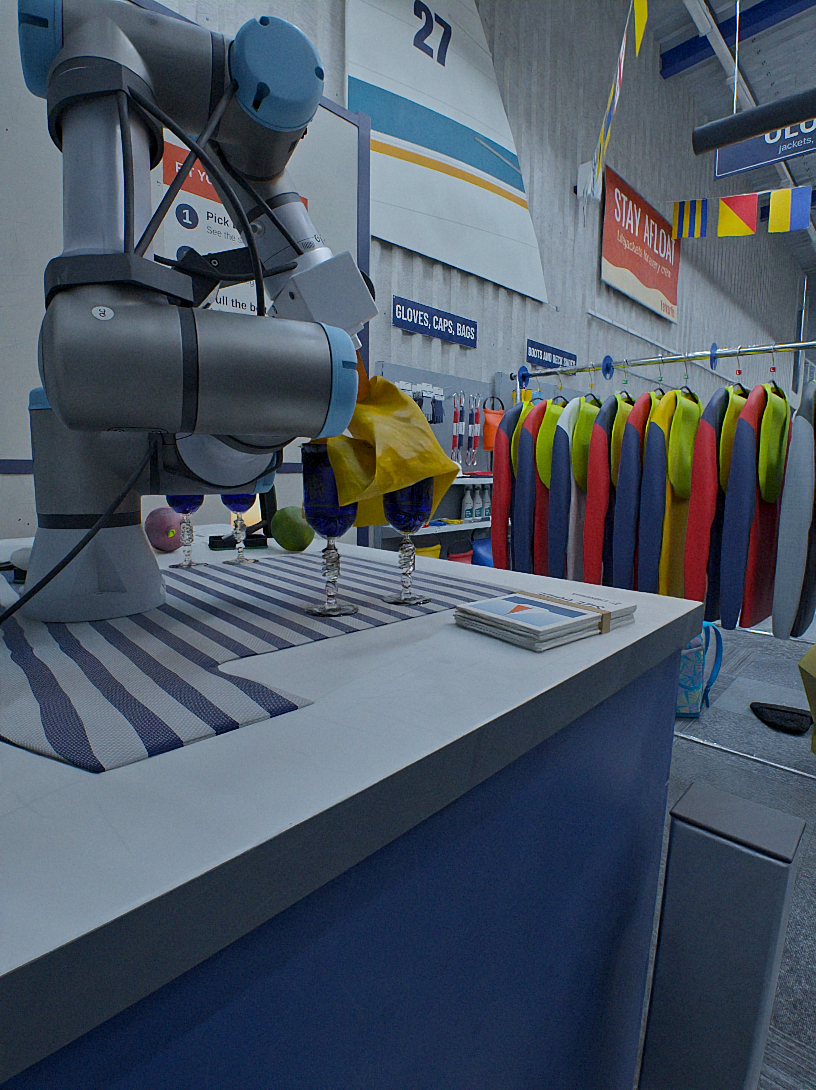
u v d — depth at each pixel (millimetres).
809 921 1241
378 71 3211
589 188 4834
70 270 285
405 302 3633
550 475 2048
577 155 5060
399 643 446
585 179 4850
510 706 331
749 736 2156
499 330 4452
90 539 440
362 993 273
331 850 233
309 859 224
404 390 3508
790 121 415
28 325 1122
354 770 258
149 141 340
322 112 1570
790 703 2466
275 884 213
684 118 6851
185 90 342
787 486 1399
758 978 464
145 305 301
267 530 1002
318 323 358
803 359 12743
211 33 343
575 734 420
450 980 331
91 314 281
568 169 4942
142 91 318
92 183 302
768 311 10782
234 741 283
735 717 2326
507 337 4559
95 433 482
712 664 2974
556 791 407
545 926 421
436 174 3622
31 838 203
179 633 455
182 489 541
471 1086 367
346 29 3039
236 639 443
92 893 178
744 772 1893
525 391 4461
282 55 345
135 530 523
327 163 1602
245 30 334
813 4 5173
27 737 277
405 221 3505
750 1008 470
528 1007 417
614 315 5930
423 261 3768
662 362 1799
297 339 332
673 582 1764
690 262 7371
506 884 368
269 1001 230
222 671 379
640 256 6041
